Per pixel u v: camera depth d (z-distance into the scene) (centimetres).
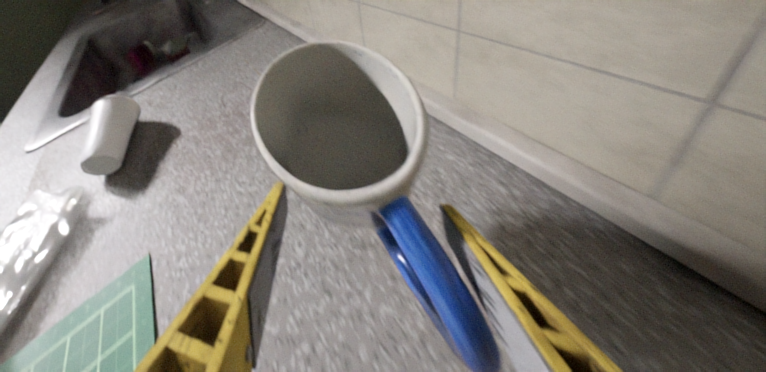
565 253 14.8
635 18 12.3
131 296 19.1
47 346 18.1
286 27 45.8
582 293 13.5
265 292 8.2
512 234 16.1
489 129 20.1
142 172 28.9
